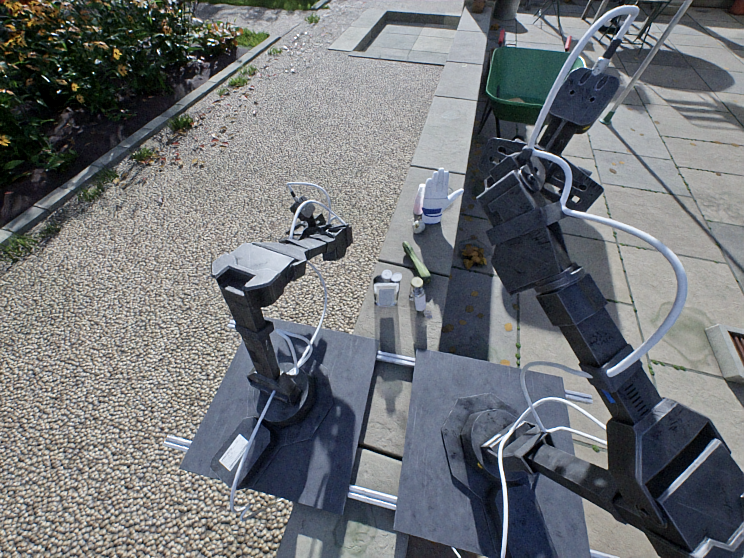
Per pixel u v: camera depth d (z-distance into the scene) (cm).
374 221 166.9
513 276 28.0
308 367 70.5
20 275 146.8
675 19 186.6
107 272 147.4
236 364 72.0
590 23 395.9
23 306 136.4
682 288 19.2
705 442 24.2
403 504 56.0
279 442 61.4
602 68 25.8
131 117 229.3
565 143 29.5
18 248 156.7
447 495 56.7
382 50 344.4
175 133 223.6
